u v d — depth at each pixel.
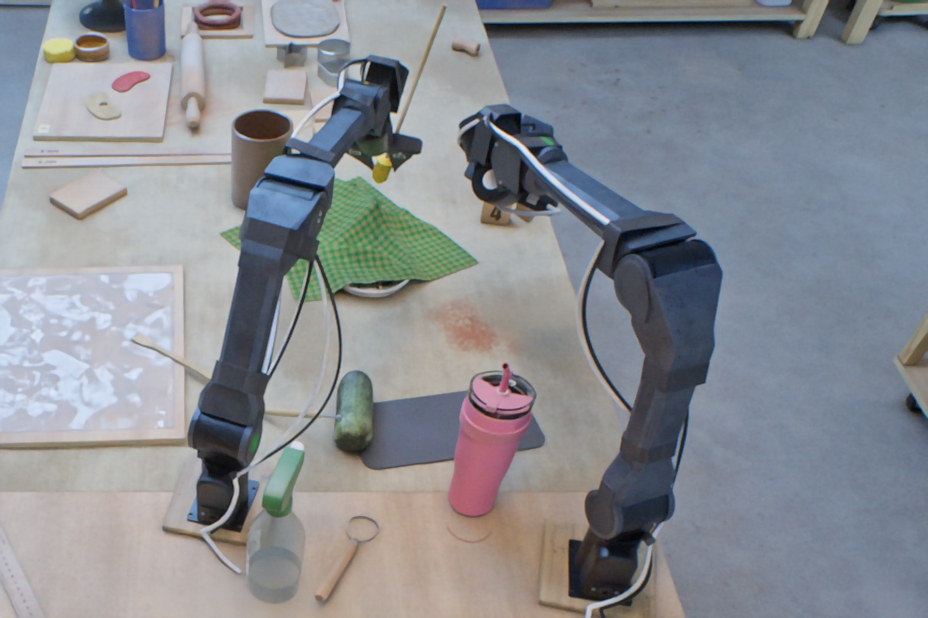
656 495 1.171
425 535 1.352
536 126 1.294
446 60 2.166
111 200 1.849
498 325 1.618
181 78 2.070
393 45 2.212
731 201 3.179
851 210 3.137
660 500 1.178
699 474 2.462
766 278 2.934
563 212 3.157
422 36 2.236
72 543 1.354
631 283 1.029
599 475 1.413
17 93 3.684
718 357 2.726
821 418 2.575
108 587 1.307
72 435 1.464
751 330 2.792
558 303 1.649
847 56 3.746
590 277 1.087
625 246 1.024
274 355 1.582
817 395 2.628
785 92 3.592
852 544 2.320
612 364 2.715
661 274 1.004
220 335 1.614
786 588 2.246
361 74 1.421
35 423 1.480
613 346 2.760
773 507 2.393
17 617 1.280
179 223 1.808
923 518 2.364
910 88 3.593
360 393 1.447
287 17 2.269
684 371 1.040
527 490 1.397
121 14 2.283
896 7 3.745
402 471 1.424
